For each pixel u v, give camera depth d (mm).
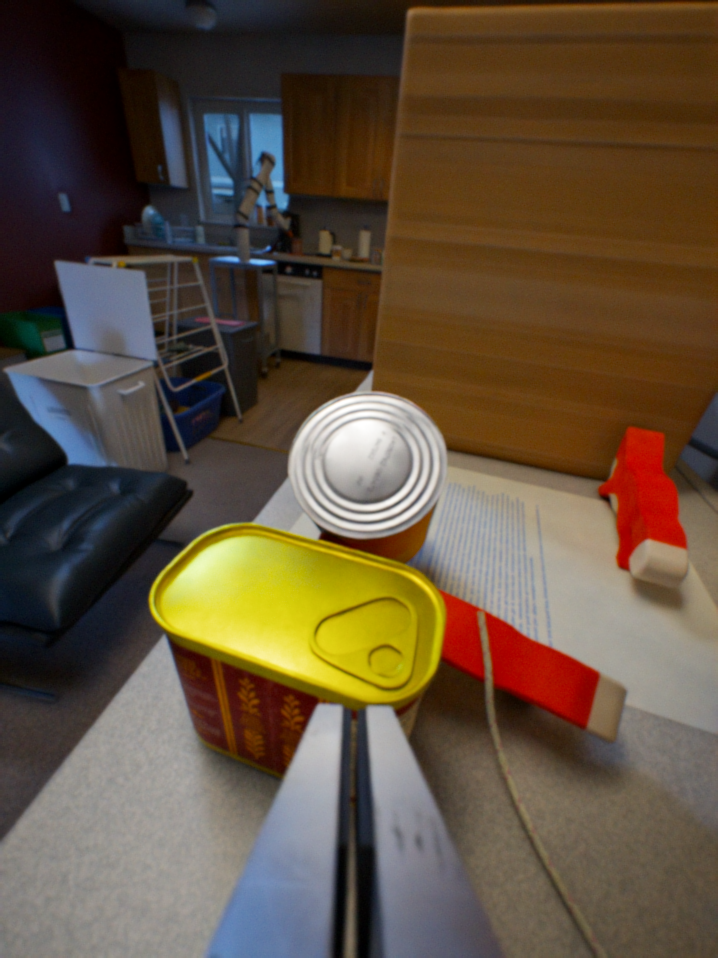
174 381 2459
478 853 145
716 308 304
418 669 121
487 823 153
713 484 1290
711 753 182
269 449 2288
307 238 3801
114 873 133
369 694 113
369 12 2689
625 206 290
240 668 123
